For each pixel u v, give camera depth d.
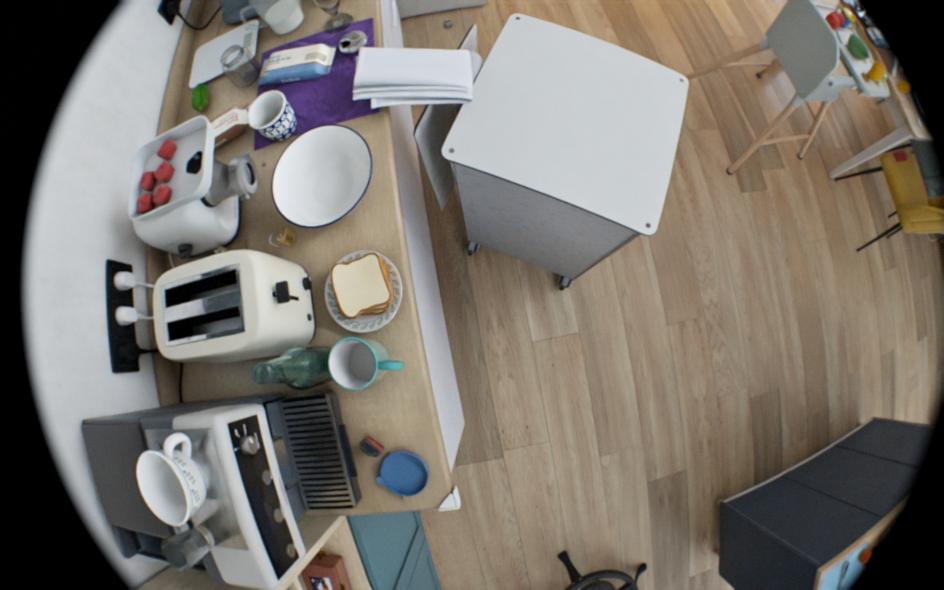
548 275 1.647
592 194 0.781
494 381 1.601
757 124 1.742
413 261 0.975
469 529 1.529
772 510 1.189
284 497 0.469
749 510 1.271
